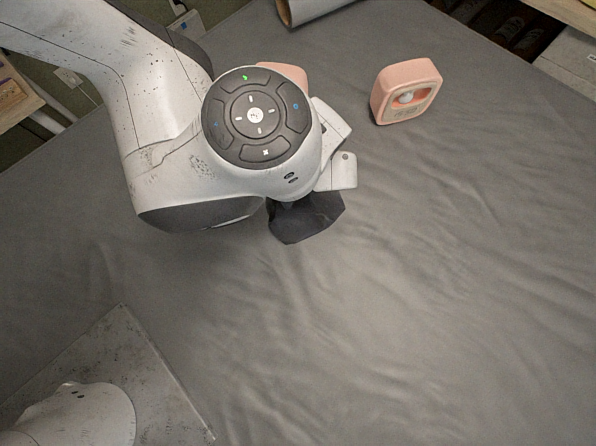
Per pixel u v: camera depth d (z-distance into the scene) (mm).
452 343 464
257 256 527
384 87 513
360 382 452
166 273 525
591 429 418
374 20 709
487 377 446
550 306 475
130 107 211
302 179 223
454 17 1017
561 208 529
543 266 497
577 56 710
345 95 638
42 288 527
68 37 161
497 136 585
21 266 543
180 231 228
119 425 411
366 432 430
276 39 704
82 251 547
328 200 554
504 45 983
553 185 544
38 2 135
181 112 216
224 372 467
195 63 235
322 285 504
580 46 692
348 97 636
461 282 495
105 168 606
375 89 547
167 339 488
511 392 438
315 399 448
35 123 1418
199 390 460
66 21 150
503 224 524
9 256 551
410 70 503
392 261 512
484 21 1095
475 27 1087
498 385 442
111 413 410
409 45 677
